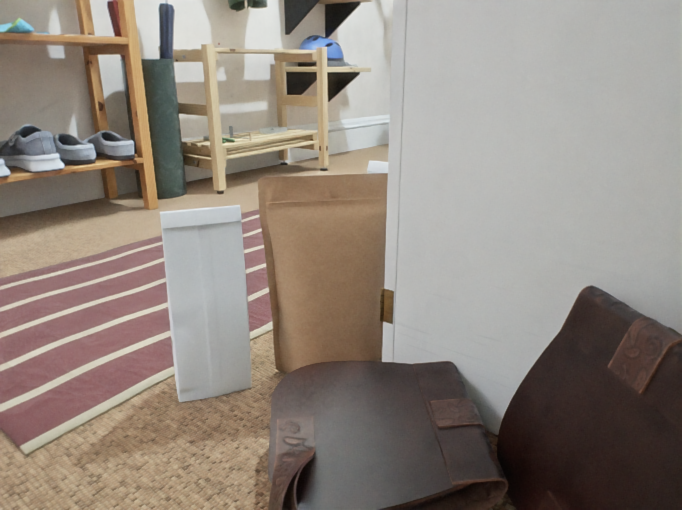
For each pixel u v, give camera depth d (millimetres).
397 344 724
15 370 794
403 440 553
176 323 685
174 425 679
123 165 1607
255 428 674
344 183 726
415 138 622
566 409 504
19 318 959
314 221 726
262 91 2376
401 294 697
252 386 762
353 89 2881
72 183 1776
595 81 489
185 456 625
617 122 486
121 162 1598
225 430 670
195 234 680
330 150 2802
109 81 1824
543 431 524
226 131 2264
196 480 589
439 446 544
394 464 525
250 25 2247
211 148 1867
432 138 609
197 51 1791
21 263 1242
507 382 631
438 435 554
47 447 640
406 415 586
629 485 424
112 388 749
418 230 654
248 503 557
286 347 780
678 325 499
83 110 1776
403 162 641
